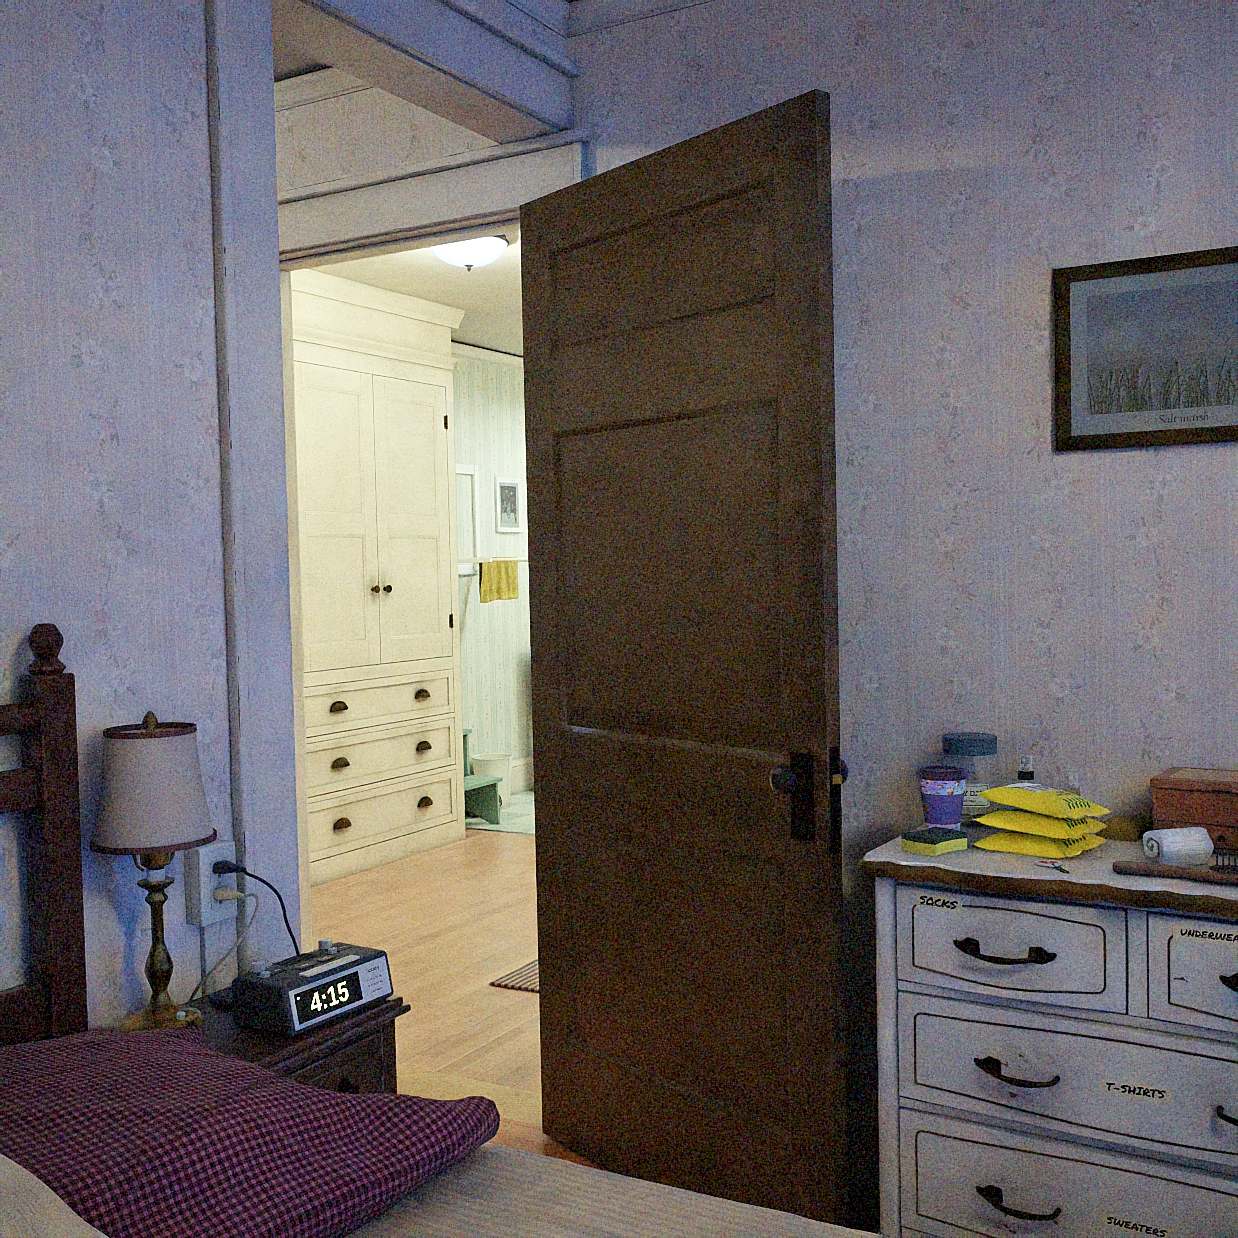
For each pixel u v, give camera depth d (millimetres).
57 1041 1280
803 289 2231
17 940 1704
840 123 2555
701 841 2492
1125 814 2353
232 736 2012
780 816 2325
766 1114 2397
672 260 2487
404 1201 1220
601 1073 2757
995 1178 2049
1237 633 2251
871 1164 2597
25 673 1714
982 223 2430
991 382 2435
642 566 2591
